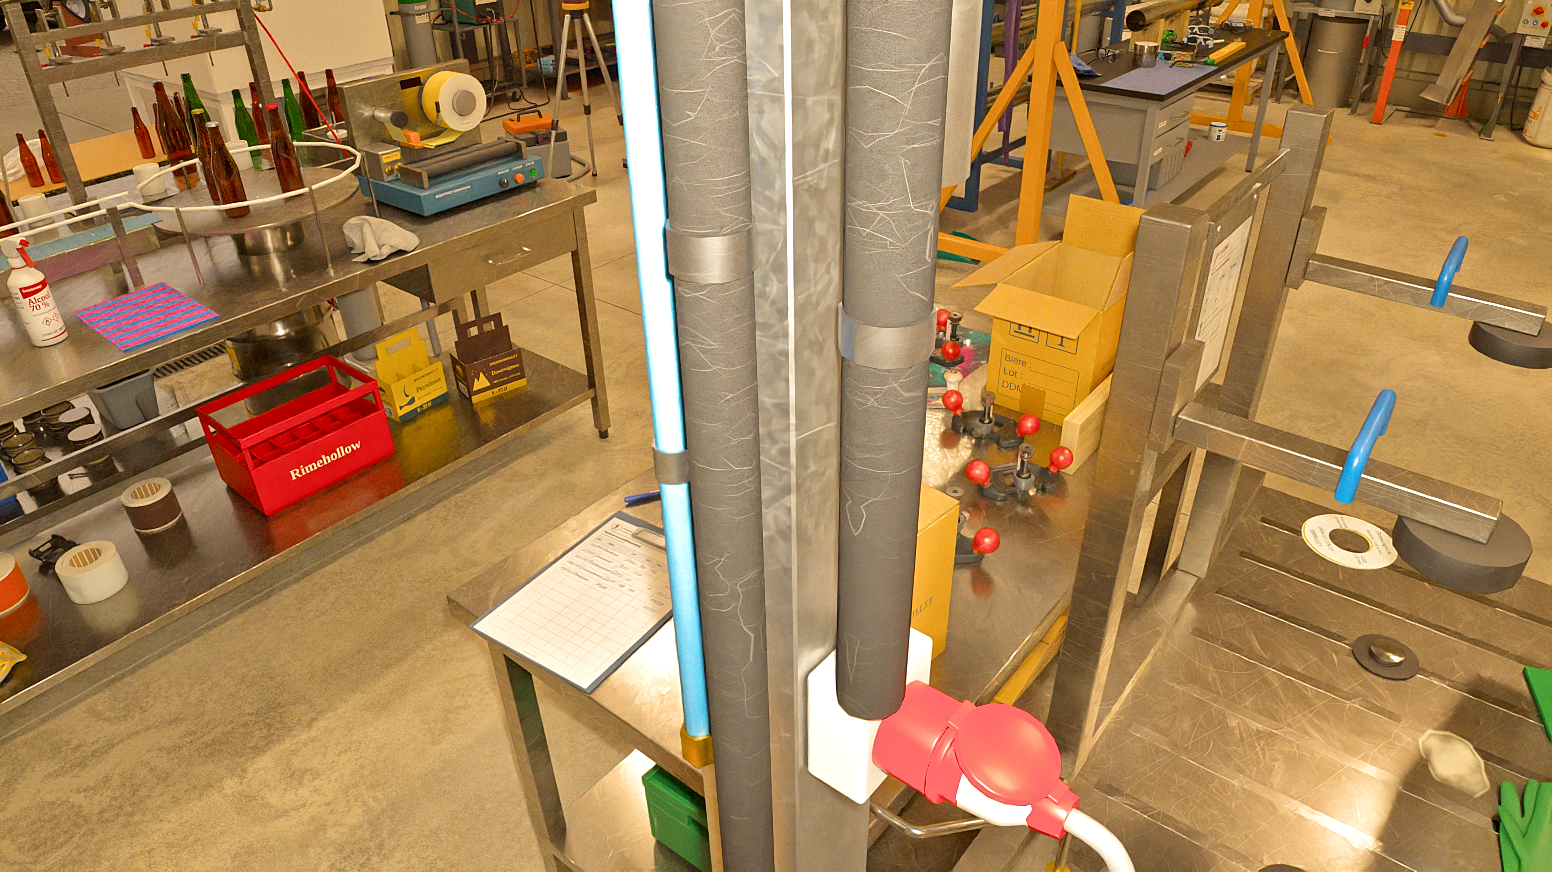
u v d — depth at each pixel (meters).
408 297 4.308
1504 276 4.280
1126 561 1.085
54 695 2.290
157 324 2.093
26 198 2.728
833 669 0.644
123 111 7.897
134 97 5.102
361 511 2.596
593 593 1.384
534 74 8.116
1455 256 1.165
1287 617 1.563
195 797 2.036
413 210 2.645
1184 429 0.960
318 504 2.621
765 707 0.607
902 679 0.599
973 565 1.423
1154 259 0.899
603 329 3.972
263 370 3.175
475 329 4.004
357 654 2.408
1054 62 3.607
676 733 1.169
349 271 2.332
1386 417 0.856
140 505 2.483
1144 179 4.156
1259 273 1.340
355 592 2.610
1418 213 5.004
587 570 1.428
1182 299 0.914
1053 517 1.517
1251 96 6.971
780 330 0.506
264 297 2.210
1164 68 4.365
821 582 0.618
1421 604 1.577
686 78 0.397
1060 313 1.607
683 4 0.381
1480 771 1.286
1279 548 1.715
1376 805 1.249
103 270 2.400
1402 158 5.866
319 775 2.088
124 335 2.050
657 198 0.480
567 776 2.082
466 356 3.063
